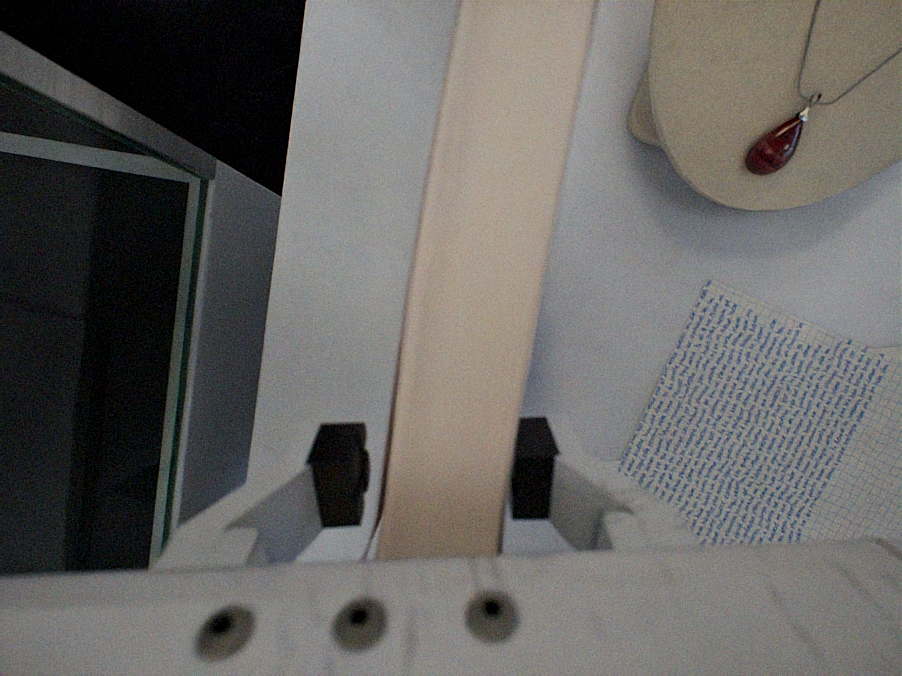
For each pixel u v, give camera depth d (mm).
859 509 275
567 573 58
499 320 83
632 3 254
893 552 61
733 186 213
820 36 169
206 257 291
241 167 1143
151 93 1130
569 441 97
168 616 53
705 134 202
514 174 81
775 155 193
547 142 80
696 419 272
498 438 85
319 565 61
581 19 78
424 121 261
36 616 53
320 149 264
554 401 275
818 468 273
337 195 266
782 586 56
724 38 180
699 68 189
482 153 81
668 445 275
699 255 266
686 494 276
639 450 276
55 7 1115
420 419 85
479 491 87
